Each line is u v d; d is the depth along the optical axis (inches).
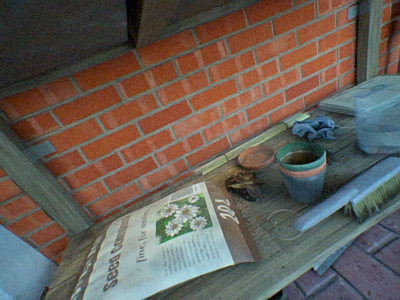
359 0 32.61
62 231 27.98
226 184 24.35
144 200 27.79
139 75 24.91
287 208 17.99
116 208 29.74
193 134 30.12
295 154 18.72
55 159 24.73
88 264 19.26
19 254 22.38
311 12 30.21
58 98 22.79
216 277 14.84
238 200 21.19
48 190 23.81
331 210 13.45
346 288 18.78
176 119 28.39
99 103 24.38
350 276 19.44
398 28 37.29
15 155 21.56
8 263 20.89
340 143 23.25
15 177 22.24
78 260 21.88
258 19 27.75
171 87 26.73
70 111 23.60
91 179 27.01
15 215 25.28
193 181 27.59
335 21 32.34
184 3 15.13
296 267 13.50
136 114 26.32
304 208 17.48
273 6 27.89
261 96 31.99
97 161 26.51
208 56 27.05
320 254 13.70
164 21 14.94
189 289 14.78
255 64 29.89
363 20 32.77
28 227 26.28
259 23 28.13
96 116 24.86
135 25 15.26
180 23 22.86
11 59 10.55
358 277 19.19
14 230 25.83
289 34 30.14
